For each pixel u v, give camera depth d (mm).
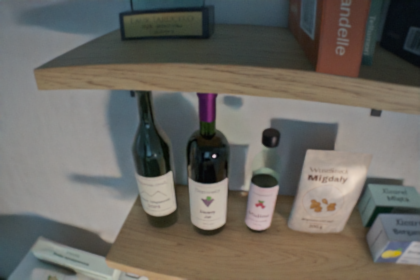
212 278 438
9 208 982
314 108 487
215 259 473
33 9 476
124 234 524
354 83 207
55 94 588
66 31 494
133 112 573
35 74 267
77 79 260
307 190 463
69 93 579
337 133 503
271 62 232
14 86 602
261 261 463
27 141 705
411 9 260
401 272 403
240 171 602
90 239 920
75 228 903
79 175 726
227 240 510
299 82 219
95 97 571
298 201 482
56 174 752
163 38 326
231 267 456
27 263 741
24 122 665
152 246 500
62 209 853
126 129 601
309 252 469
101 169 691
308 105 486
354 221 521
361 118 473
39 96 602
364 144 501
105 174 698
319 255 460
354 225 511
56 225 934
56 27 492
